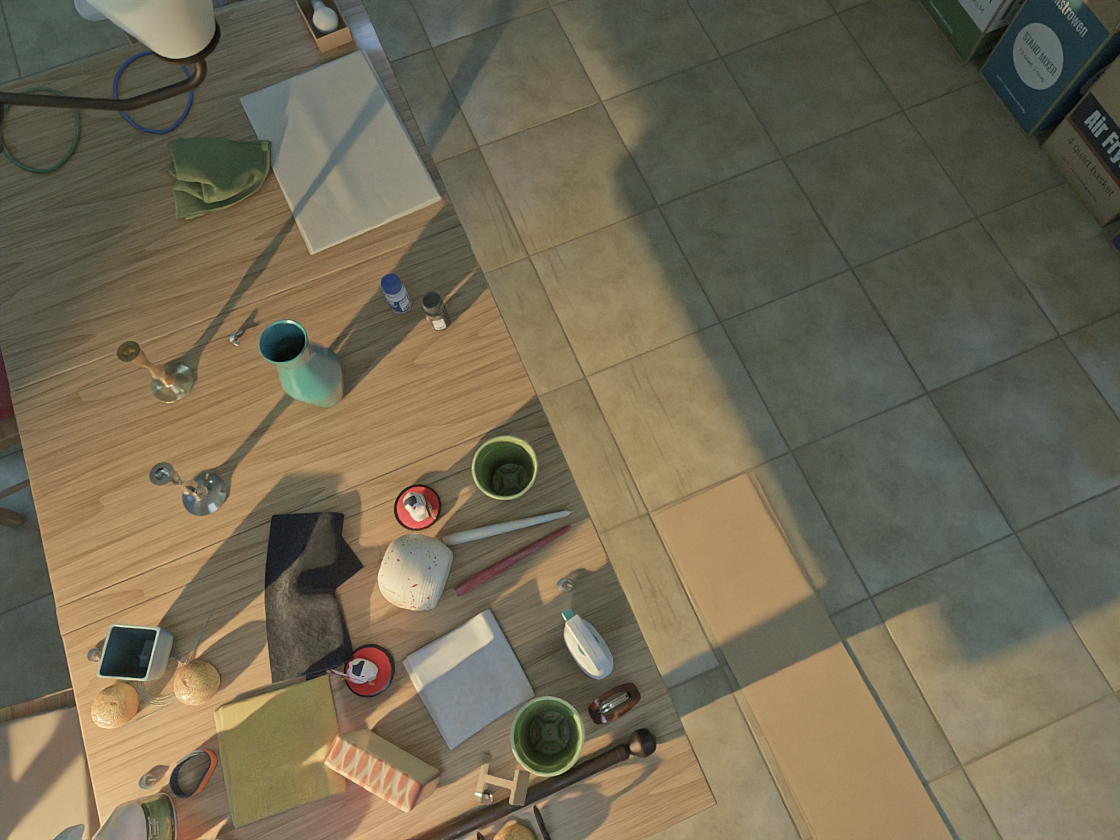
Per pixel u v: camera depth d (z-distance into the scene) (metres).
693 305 2.450
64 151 1.770
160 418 1.565
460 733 1.353
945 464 2.272
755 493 2.249
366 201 1.705
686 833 1.987
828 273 2.475
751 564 2.186
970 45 2.651
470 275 1.651
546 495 1.497
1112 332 2.390
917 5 2.799
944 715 2.061
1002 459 2.273
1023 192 2.550
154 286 1.658
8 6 2.886
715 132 2.651
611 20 2.811
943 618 2.137
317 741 1.354
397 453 1.531
